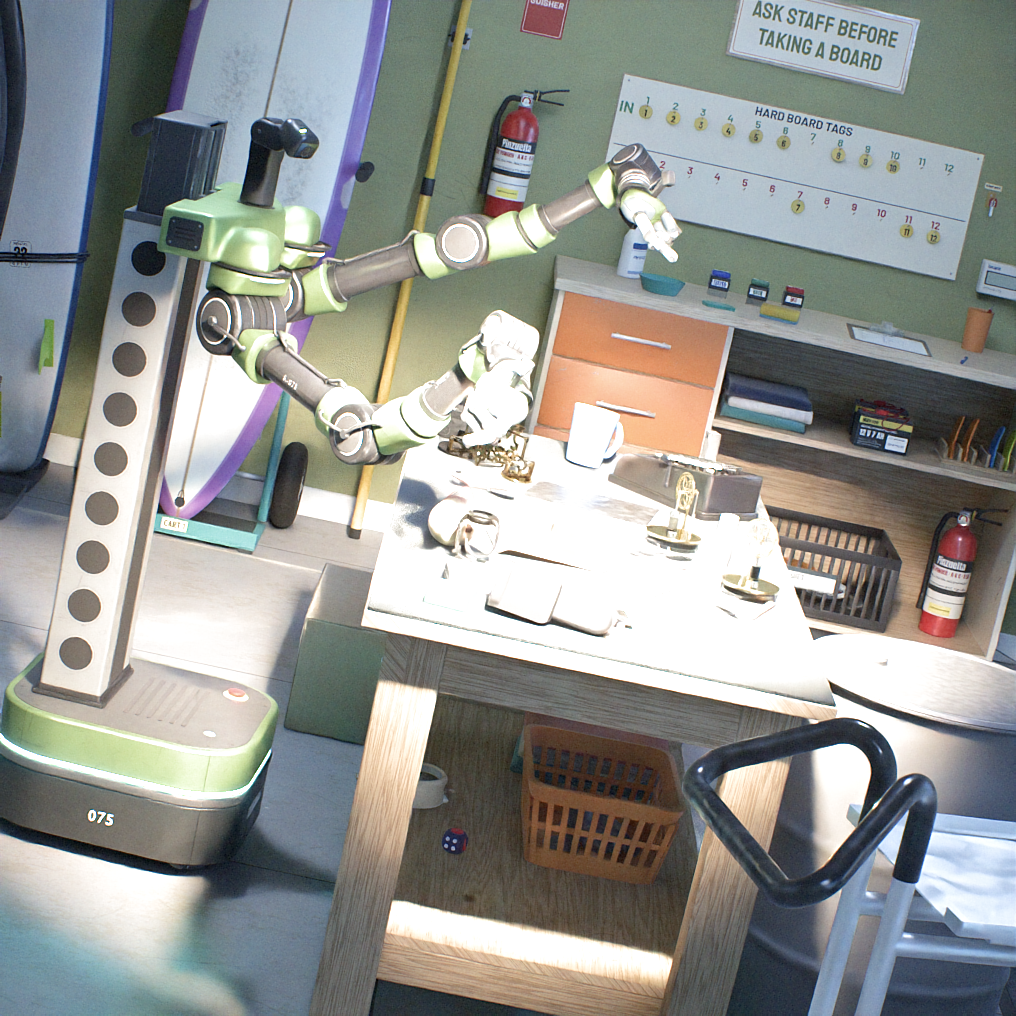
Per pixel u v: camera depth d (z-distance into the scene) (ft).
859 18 24.527
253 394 23.820
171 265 15.446
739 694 12.718
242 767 15.880
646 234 15.245
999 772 13.968
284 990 14.635
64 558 15.864
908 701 13.968
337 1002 13.276
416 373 25.363
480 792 15.986
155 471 16.192
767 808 13.013
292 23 23.438
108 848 16.135
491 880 14.557
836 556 24.084
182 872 16.021
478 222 15.993
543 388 23.712
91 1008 13.845
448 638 12.682
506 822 15.552
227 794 15.862
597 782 15.914
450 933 13.669
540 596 12.959
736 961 13.191
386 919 13.174
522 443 17.406
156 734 15.761
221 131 15.809
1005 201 24.902
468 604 12.917
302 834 17.118
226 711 16.479
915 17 24.541
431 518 14.118
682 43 24.637
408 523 14.510
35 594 21.100
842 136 24.752
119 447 15.694
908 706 13.880
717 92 24.714
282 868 16.452
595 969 13.600
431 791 15.410
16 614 20.459
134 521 15.874
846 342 23.507
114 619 15.939
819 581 24.137
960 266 25.046
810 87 24.704
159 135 15.347
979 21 24.536
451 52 24.337
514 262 25.115
